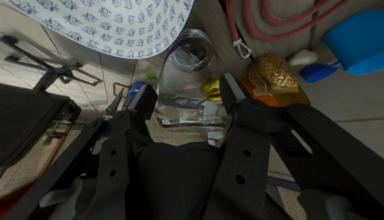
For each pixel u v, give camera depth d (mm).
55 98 698
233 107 58
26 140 547
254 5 132
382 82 232
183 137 1588
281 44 187
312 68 228
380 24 119
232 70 258
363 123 237
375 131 223
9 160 485
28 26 603
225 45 189
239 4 131
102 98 1686
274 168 339
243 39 195
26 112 592
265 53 207
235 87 58
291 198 292
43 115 632
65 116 3047
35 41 696
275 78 173
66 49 759
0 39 620
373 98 235
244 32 166
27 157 3193
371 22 125
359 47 130
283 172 319
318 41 181
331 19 148
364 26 129
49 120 644
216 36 172
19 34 649
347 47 140
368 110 236
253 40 179
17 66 937
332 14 142
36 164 3255
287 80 169
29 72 1022
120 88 1343
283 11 138
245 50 200
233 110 59
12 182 2900
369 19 128
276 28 160
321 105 295
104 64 913
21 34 649
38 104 635
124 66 939
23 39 682
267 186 340
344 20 149
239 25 156
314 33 168
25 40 689
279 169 329
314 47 193
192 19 148
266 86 189
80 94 1532
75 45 727
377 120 225
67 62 889
